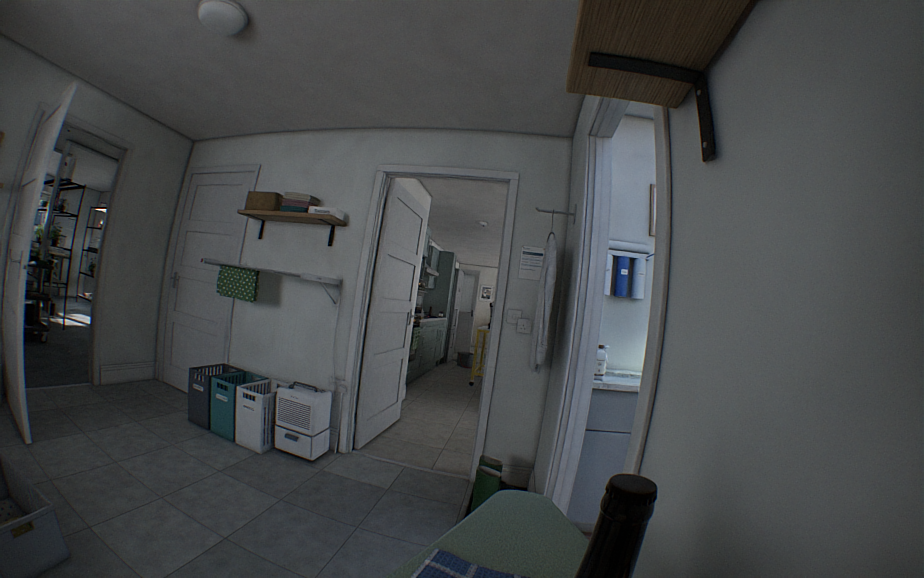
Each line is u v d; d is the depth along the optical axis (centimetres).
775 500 19.7
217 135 271.6
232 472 161.4
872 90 12.9
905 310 11.4
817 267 21.1
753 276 31.2
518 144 233.6
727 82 35.7
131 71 154.8
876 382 13.0
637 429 54.9
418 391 437.2
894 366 11.6
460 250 808.3
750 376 29.0
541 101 190.6
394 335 294.2
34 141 120.4
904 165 11.2
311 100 212.7
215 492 136.8
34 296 203.6
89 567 51.6
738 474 26.4
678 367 47.0
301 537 125.0
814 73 19.3
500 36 141.0
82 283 507.2
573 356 145.0
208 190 273.8
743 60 31.0
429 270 537.6
